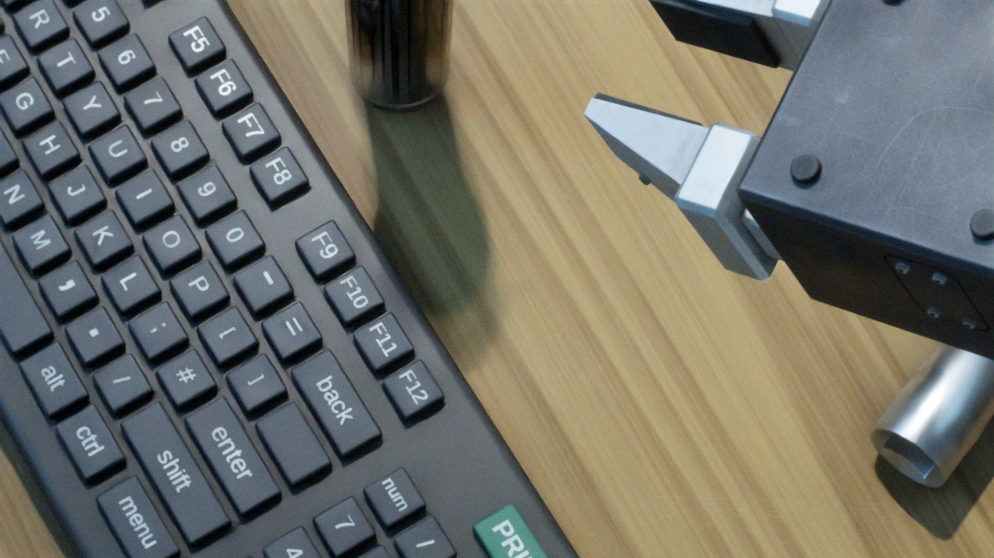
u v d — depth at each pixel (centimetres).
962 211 46.5
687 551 81.1
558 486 81.7
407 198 84.8
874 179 47.5
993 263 45.7
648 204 85.1
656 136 51.8
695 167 50.4
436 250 84.2
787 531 81.4
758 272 52.1
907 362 83.5
